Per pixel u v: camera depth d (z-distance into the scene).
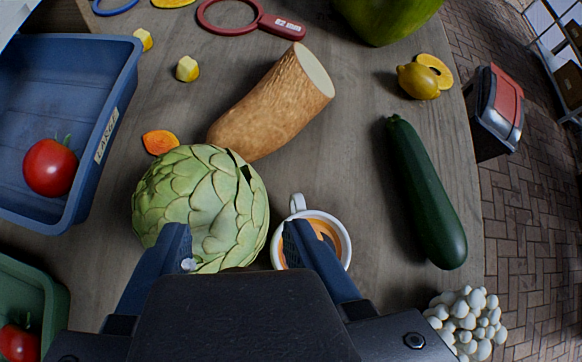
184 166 0.161
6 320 0.165
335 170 0.299
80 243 0.219
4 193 0.209
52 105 0.255
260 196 0.185
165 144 0.263
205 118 0.290
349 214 0.284
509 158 1.516
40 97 0.255
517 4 2.845
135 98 0.282
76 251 0.215
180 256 0.087
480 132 0.951
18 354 0.129
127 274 0.221
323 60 0.353
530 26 2.632
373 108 0.340
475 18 2.131
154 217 0.148
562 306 1.227
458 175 0.333
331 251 0.089
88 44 0.238
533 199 1.453
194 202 0.151
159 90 0.291
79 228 0.224
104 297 0.208
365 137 0.322
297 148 0.299
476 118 0.929
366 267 0.268
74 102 0.263
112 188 0.244
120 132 0.265
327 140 0.310
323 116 0.320
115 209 0.238
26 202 0.214
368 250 0.275
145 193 0.157
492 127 0.928
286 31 0.342
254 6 0.364
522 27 2.500
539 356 1.070
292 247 0.095
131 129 0.269
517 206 1.394
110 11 0.312
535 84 2.003
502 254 1.254
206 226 0.152
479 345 0.195
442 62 0.413
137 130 0.270
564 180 1.629
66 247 0.214
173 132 0.278
